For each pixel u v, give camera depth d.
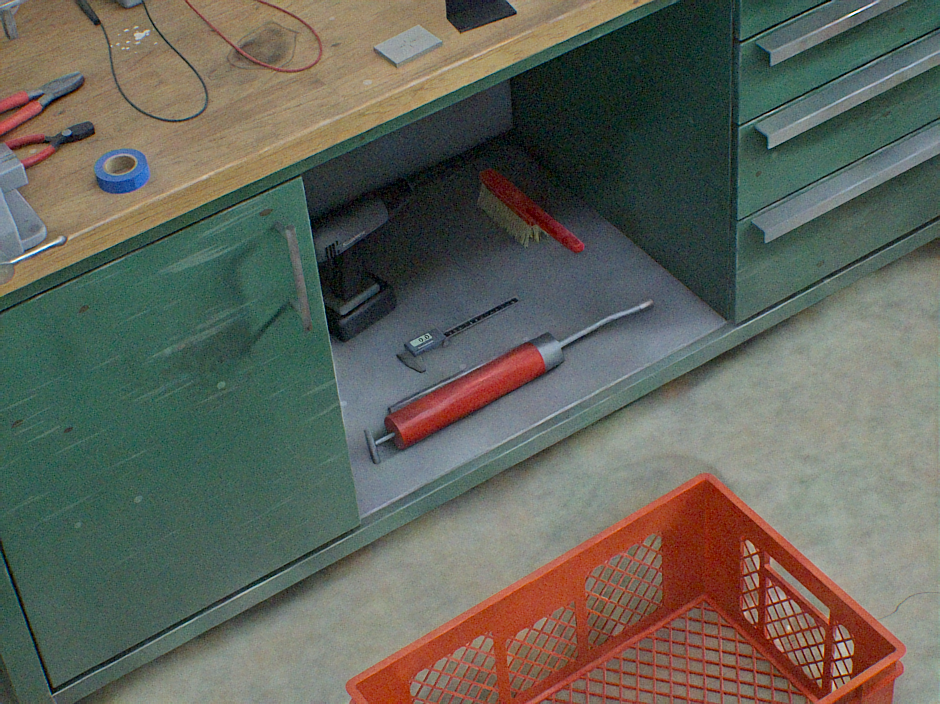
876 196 3.206
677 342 3.174
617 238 3.367
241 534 2.808
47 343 2.423
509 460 3.054
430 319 3.259
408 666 2.650
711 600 2.972
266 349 2.635
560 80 3.325
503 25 2.547
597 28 2.648
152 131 2.444
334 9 2.604
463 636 2.685
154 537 2.714
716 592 2.952
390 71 2.495
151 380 2.552
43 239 2.308
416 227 3.430
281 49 2.547
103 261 2.401
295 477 2.805
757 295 3.175
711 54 2.895
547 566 2.722
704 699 2.847
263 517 2.814
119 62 2.556
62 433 2.517
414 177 3.539
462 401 3.051
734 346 3.217
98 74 2.540
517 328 3.227
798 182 3.073
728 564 2.877
